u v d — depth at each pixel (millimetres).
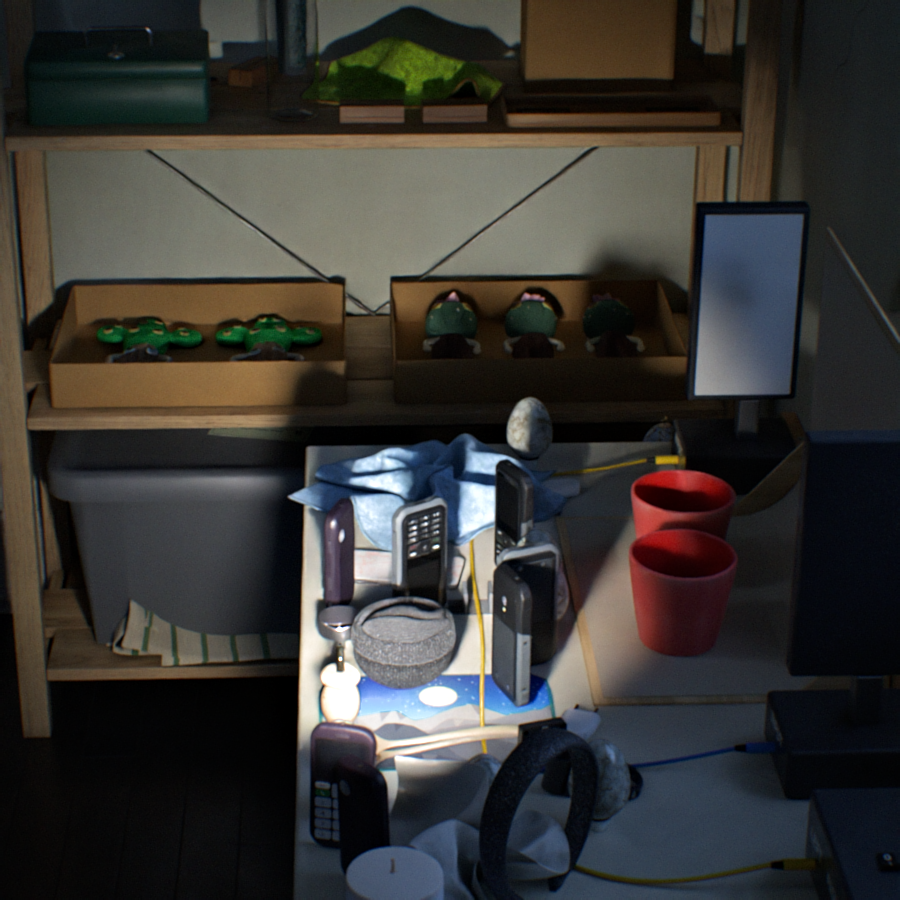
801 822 1920
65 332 3379
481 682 2126
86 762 3358
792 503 2421
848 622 1926
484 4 3412
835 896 1750
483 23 3424
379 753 2002
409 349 3443
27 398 3315
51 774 3328
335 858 1867
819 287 2954
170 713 3489
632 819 1923
